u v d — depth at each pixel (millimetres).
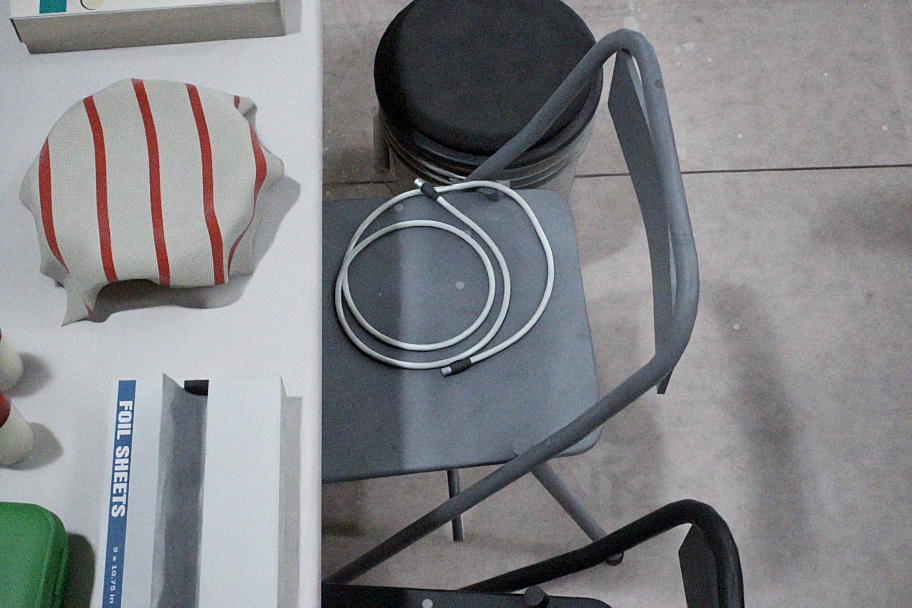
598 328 2141
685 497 2020
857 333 2141
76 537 1224
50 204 1293
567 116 1833
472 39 1871
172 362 1301
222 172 1317
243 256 1342
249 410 1226
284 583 1208
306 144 1411
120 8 1406
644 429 2067
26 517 1145
